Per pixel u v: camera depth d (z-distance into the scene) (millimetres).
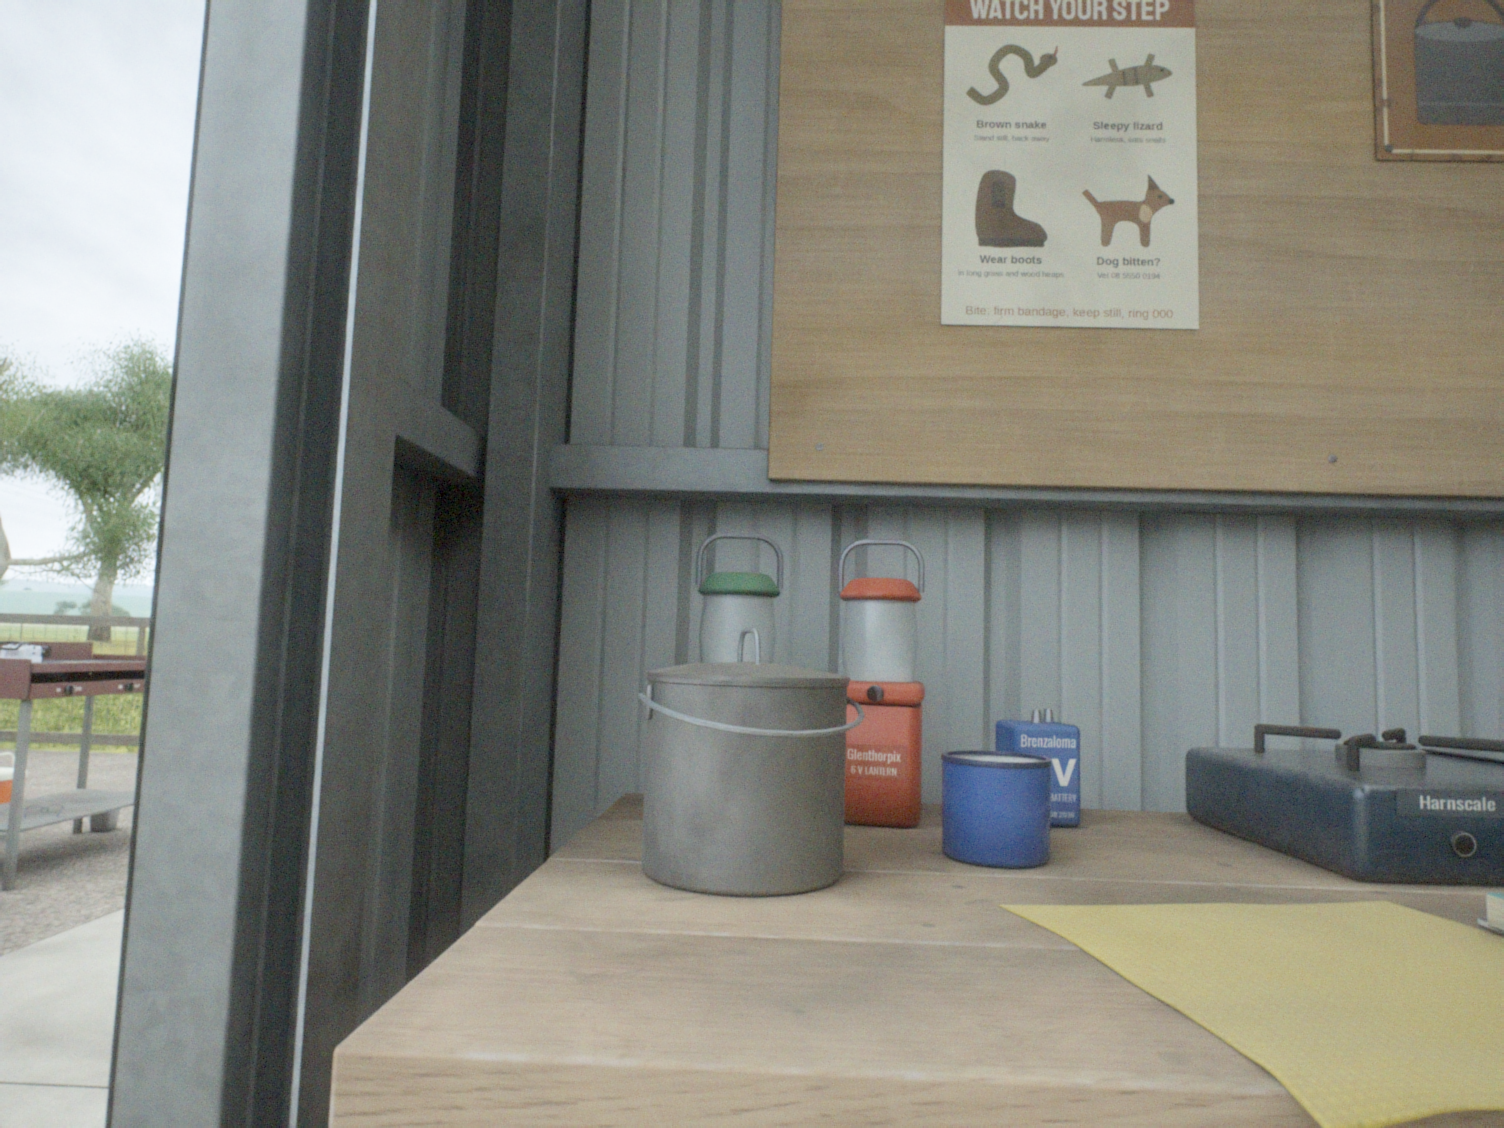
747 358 1201
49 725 9593
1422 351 1093
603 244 1221
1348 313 1100
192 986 609
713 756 623
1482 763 886
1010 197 1123
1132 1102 360
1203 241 1113
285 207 657
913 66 1144
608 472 1122
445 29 1128
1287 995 460
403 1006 415
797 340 1116
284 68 667
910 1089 363
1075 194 1121
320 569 702
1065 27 1141
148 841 619
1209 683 1147
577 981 452
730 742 621
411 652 1111
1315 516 1180
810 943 522
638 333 1209
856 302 1119
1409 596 1149
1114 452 1093
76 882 3825
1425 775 771
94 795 4557
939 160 1132
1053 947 530
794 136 1140
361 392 659
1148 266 1110
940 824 905
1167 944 537
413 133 735
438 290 1154
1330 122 1122
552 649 1161
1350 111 1122
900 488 1110
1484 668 1150
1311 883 702
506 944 504
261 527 636
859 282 1121
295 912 680
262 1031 640
